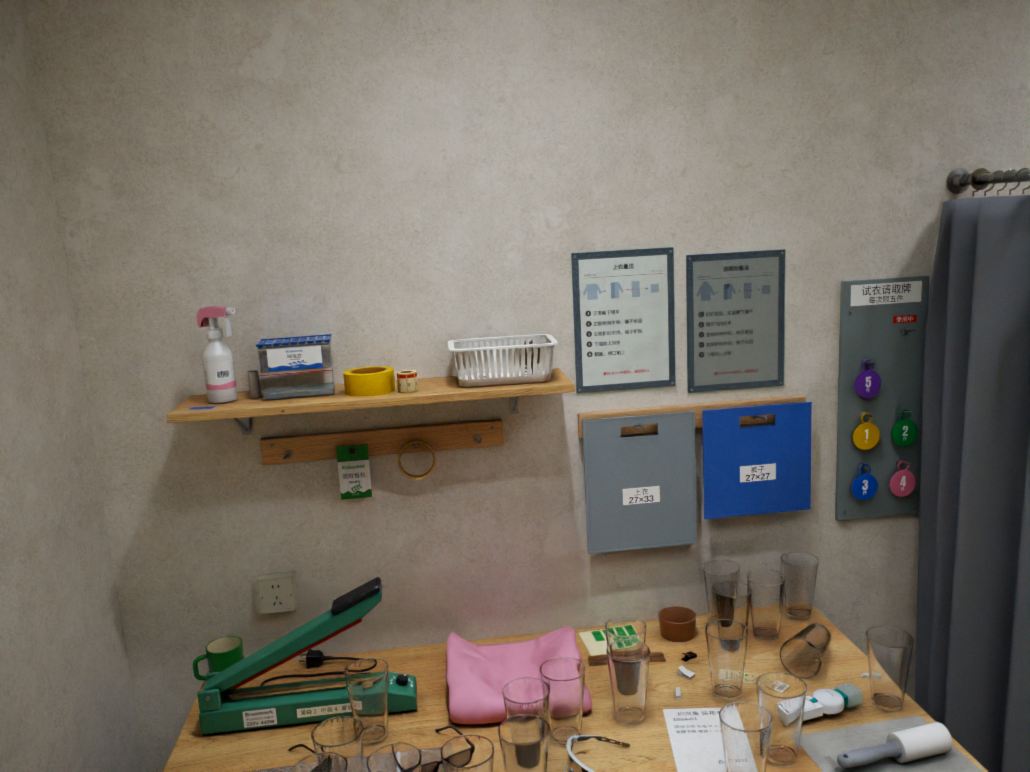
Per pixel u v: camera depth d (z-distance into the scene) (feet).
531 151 6.134
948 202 6.200
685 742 5.342
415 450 6.383
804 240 6.516
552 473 6.622
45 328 5.486
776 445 6.674
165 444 6.209
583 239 6.303
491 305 6.312
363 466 6.279
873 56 6.312
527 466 6.586
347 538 6.516
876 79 6.347
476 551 6.667
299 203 6.004
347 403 5.658
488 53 5.969
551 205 6.226
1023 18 6.398
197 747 5.562
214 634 6.531
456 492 6.555
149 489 6.257
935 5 6.297
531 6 5.945
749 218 6.429
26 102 5.458
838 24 6.234
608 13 6.018
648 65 6.121
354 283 6.157
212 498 6.328
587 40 6.036
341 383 6.284
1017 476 6.186
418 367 6.332
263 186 5.952
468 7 5.895
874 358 6.725
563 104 6.099
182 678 6.566
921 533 6.923
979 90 6.462
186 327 6.069
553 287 6.344
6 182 5.103
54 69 5.647
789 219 6.470
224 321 5.699
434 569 6.653
